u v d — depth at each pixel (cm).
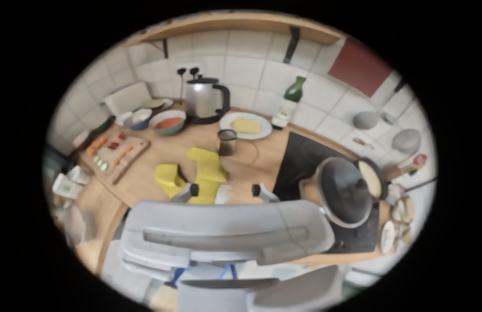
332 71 17.1
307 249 6.1
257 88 37.5
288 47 17.5
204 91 30.4
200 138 39.0
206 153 34.4
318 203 19.5
